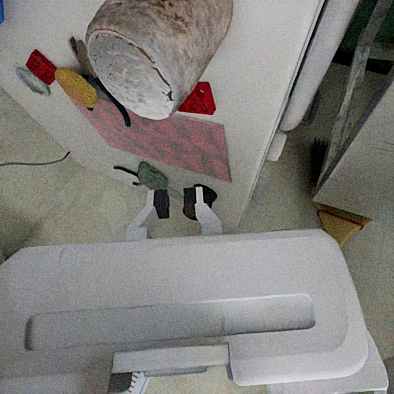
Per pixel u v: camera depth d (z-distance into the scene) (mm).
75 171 786
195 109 272
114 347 105
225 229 687
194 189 172
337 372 99
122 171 609
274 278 122
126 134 406
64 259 131
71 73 279
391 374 315
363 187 491
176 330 111
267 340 106
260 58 190
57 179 728
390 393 305
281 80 199
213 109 259
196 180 458
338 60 939
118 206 731
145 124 351
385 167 420
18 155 587
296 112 461
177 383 544
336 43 354
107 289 121
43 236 702
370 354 113
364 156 419
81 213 727
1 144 541
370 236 661
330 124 823
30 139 601
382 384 106
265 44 179
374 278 617
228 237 138
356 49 803
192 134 320
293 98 431
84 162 689
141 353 94
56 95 397
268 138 272
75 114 430
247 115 251
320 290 118
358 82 725
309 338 106
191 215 176
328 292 118
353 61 770
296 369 100
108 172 674
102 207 732
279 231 140
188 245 134
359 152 416
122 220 712
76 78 280
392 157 395
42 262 130
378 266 628
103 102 349
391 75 316
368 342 116
